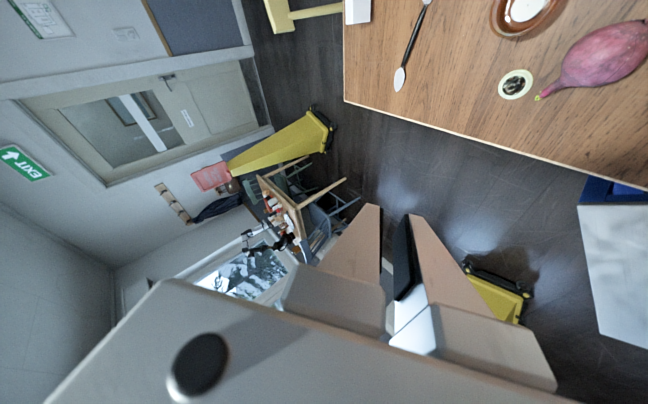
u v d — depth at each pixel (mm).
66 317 1723
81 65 1684
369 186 2017
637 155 307
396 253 83
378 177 1852
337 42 1478
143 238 2647
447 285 58
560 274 1116
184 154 2557
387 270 2381
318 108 2027
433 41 431
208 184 1608
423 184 1514
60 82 1649
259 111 2915
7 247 1620
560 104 340
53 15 1494
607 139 321
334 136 2052
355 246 65
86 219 2180
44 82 1601
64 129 1835
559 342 1311
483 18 359
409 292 66
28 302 1527
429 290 56
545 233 1075
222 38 2195
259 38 2213
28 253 1748
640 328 455
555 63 323
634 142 303
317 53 1678
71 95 1770
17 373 1244
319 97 1933
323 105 1946
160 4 1803
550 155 379
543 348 1421
